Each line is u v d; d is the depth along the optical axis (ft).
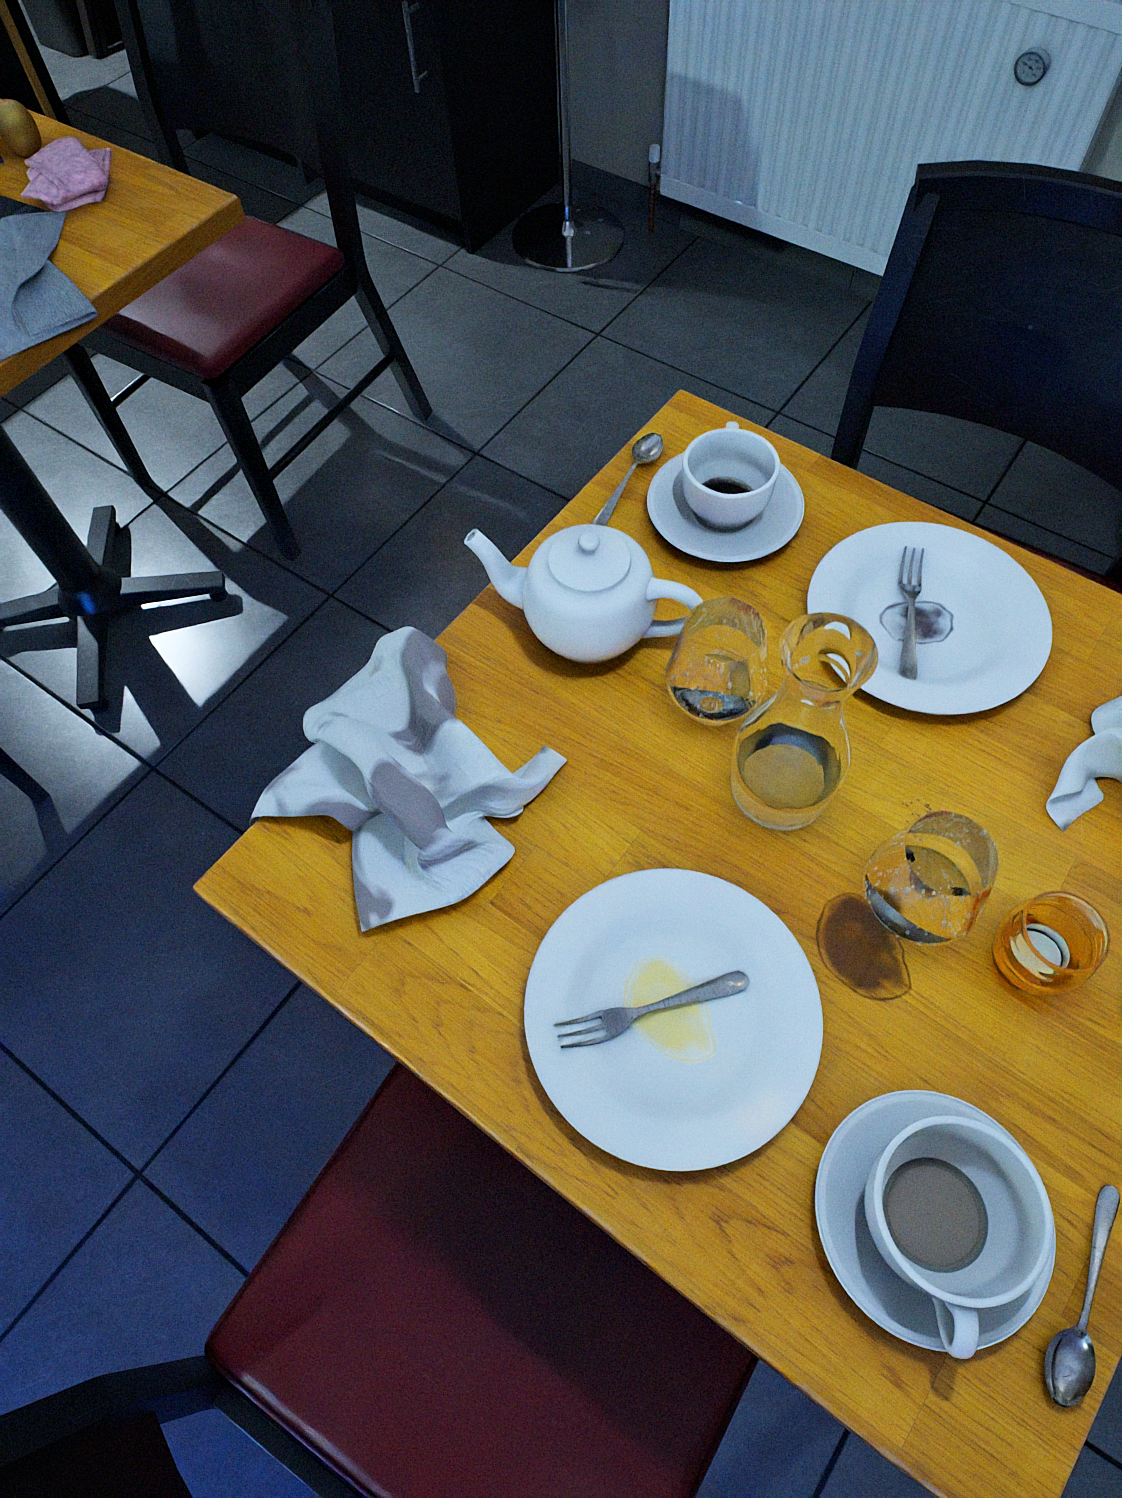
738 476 3.023
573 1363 2.716
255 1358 2.733
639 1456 2.590
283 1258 2.856
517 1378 2.693
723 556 2.881
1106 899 2.381
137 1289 4.149
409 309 7.473
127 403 7.014
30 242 3.856
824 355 7.080
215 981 4.830
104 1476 2.132
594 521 3.045
